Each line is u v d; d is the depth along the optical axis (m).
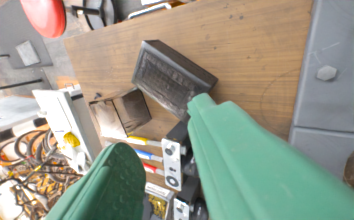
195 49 0.231
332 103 0.164
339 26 0.141
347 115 0.163
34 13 0.934
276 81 0.196
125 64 0.312
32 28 2.030
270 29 0.179
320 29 0.148
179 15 0.223
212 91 0.244
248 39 0.193
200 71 0.222
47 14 0.878
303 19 0.163
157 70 0.226
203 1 0.201
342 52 0.147
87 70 0.384
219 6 0.195
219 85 0.235
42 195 1.757
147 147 0.386
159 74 0.227
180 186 0.266
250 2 0.178
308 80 0.166
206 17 0.207
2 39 2.627
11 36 2.418
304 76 0.167
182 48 0.241
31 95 3.034
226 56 0.214
